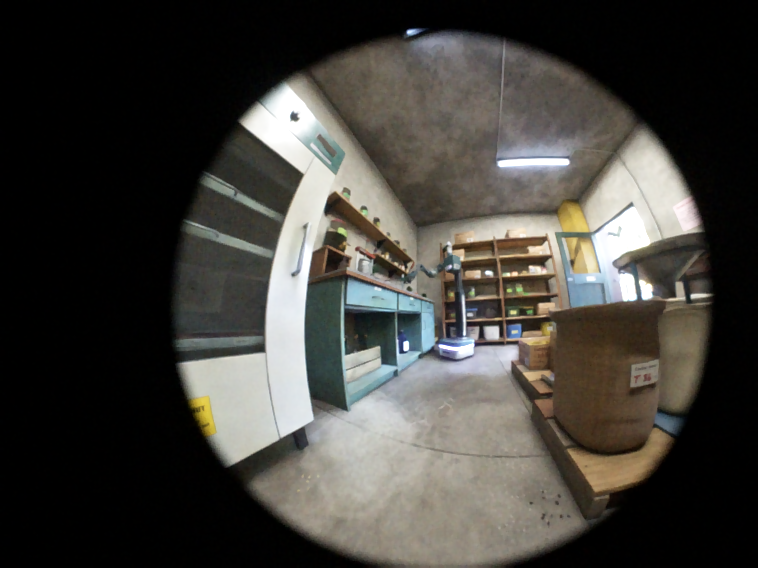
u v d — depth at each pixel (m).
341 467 0.284
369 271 1.236
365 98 0.744
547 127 0.989
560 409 0.335
